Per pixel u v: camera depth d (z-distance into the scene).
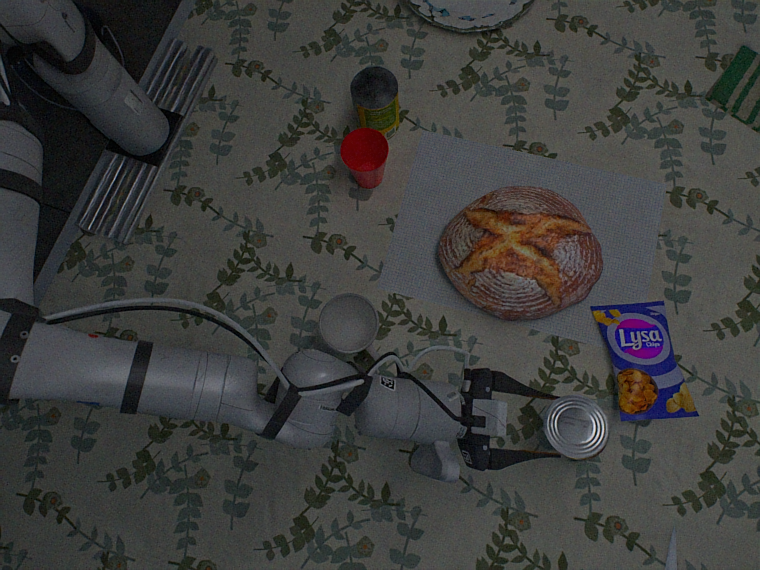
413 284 0.781
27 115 0.497
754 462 0.695
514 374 0.741
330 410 0.504
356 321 0.767
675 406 0.675
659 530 0.683
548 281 0.679
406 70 0.870
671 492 0.693
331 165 0.837
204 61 0.862
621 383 0.695
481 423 0.495
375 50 0.883
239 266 0.805
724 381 0.722
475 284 0.703
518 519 0.696
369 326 0.757
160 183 0.848
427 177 0.821
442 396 0.549
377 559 0.695
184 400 0.455
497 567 0.684
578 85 0.844
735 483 0.691
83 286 0.813
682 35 0.854
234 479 0.731
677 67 0.841
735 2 0.863
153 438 0.751
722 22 0.855
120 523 0.726
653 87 0.835
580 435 0.583
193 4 0.932
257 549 0.707
